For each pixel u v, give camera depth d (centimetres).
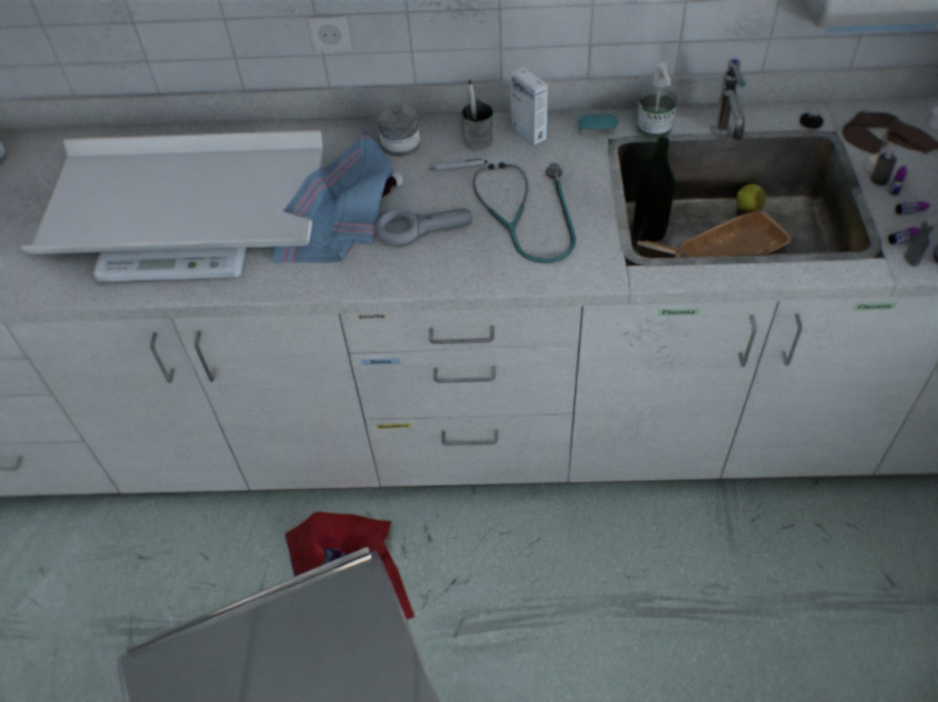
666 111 208.7
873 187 202.2
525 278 189.8
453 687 228.7
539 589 243.5
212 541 255.7
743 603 239.1
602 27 206.8
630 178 223.4
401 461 240.1
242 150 211.0
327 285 190.7
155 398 217.3
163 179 205.8
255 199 200.7
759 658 230.3
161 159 210.0
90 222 198.2
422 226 196.5
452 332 198.9
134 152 211.4
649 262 191.0
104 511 262.7
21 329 197.2
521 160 212.1
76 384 212.8
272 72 215.5
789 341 202.0
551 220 199.8
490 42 209.6
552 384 213.9
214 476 245.4
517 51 211.5
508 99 220.0
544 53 211.9
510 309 193.0
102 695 230.8
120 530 258.8
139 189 204.1
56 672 234.8
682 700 224.7
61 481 247.0
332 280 191.5
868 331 199.4
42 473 243.7
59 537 258.2
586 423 226.7
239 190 202.6
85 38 208.2
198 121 224.5
